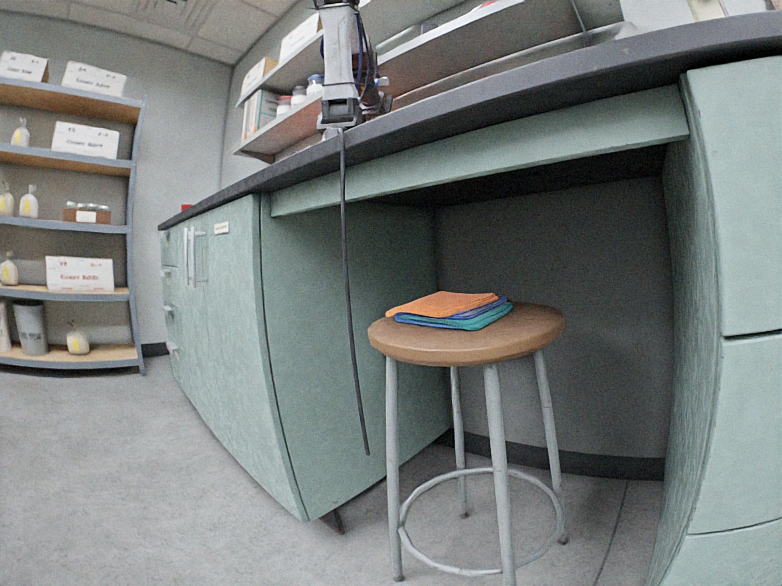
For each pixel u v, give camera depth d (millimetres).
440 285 1057
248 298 570
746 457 156
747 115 191
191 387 916
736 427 168
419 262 997
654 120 265
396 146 404
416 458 932
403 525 448
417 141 392
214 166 2284
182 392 1201
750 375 172
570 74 255
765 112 183
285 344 586
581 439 765
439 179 386
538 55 951
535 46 939
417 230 1011
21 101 726
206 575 234
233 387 633
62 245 1138
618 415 724
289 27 1895
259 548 414
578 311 819
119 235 1558
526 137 332
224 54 2258
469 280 1002
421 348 389
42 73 792
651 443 662
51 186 1084
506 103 299
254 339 553
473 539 548
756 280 181
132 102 1406
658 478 636
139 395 1013
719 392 184
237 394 620
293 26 1861
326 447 600
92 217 1207
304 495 511
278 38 1970
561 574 394
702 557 138
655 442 657
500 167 345
